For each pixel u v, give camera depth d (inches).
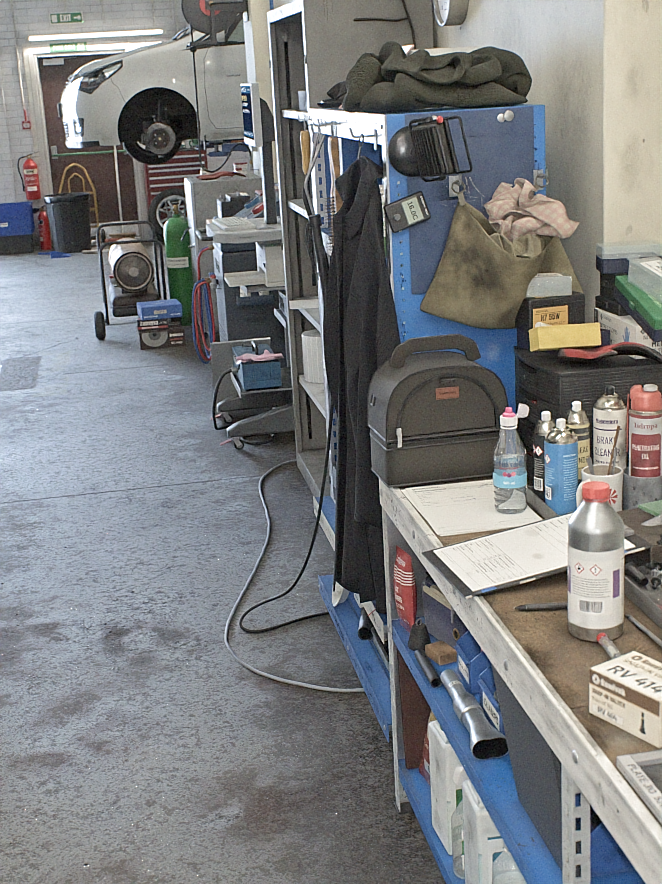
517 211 108.51
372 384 110.85
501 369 115.55
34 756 134.37
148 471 231.31
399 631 114.10
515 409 116.77
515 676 77.04
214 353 255.93
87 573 184.30
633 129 110.20
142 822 121.16
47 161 566.70
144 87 420.87
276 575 179.41
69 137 445.81
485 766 91.29
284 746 133.41
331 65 176.36
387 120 108.12
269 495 214.01
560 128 119.94
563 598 83.92
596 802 64.93
